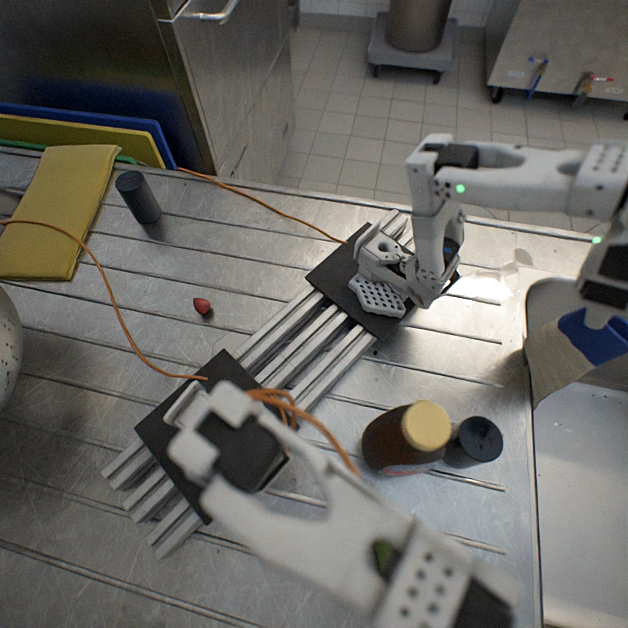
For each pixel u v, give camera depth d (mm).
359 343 501
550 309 651
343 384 508
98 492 452
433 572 169
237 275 601
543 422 804
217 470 205
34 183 713
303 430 481
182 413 388
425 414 318
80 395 512
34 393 515
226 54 1030
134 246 637
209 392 469
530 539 414
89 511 442
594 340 368
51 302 587
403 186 1914
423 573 170
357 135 2121
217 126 1062
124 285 598
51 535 431
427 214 353
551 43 1849
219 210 671
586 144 2035
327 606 391
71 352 544
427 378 509
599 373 811
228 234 643
